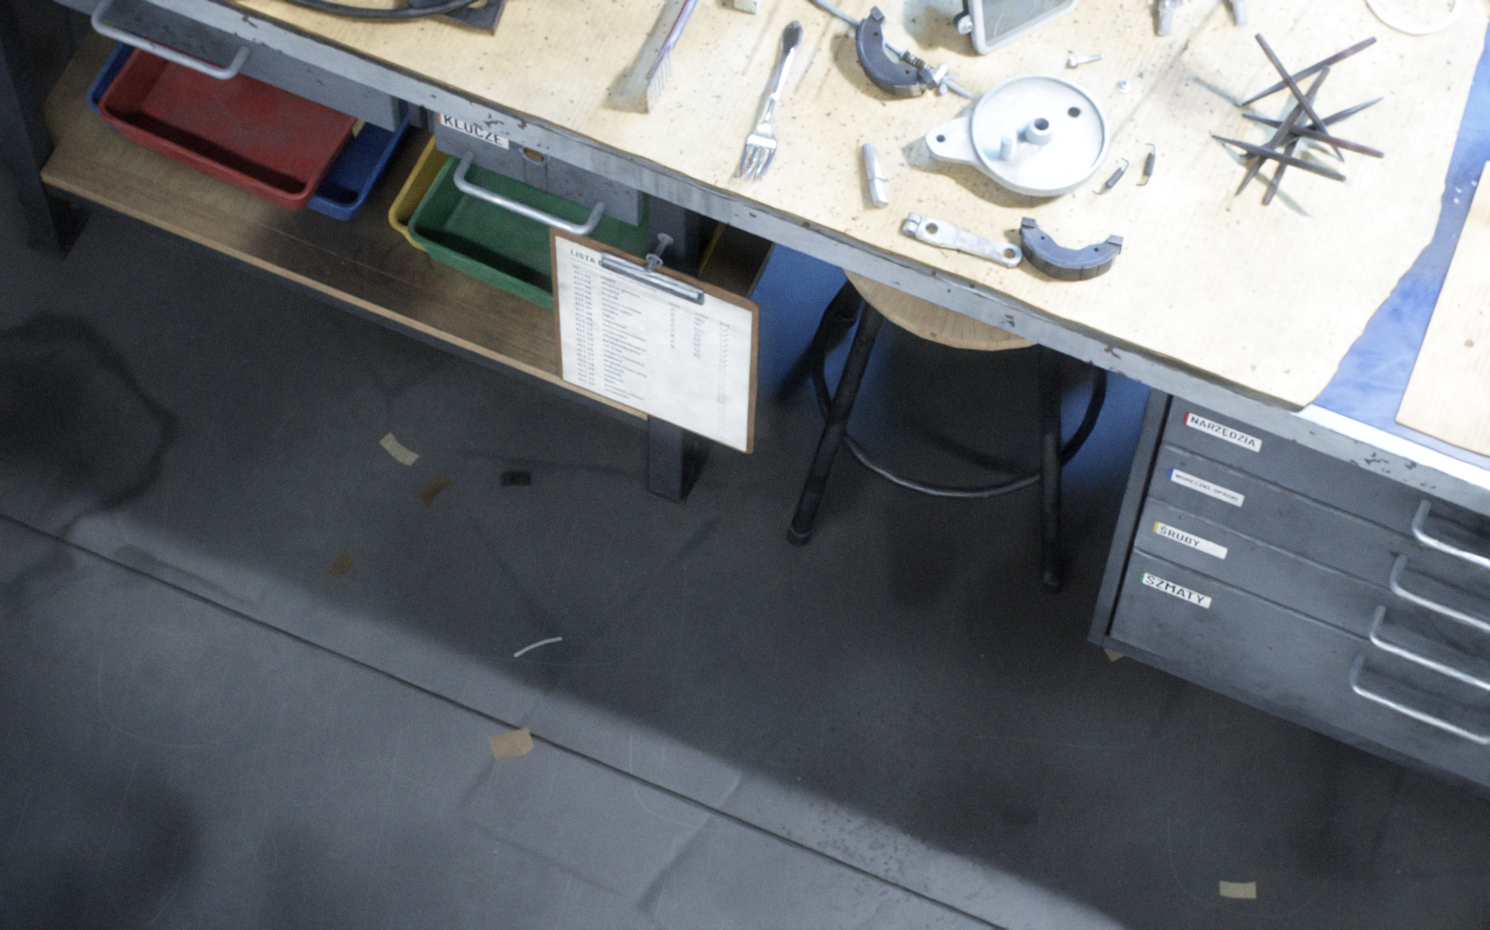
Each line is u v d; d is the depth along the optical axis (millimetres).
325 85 3437
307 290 3886
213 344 4018
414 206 3864
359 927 3700
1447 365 3214
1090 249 3230
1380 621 3435
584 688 3833
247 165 3844
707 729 3815
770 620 3877
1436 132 3321
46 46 4198
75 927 3692
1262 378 3193
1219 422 3277
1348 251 3258
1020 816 3774
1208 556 3501
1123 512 3506
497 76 3322
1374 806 3794
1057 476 3724
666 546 3915
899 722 3825
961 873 3746
